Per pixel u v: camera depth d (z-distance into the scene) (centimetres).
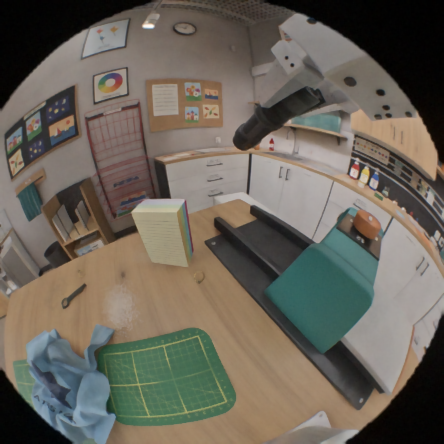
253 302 21.2
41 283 22.1
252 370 13.4
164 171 128.2
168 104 119.8
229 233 29.8
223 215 40.9
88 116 83.4
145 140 136.6
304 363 12.6
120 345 15.5
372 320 10.1
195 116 143.7
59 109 53.5
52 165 86.9
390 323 7.8
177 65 88.4
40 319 14.7
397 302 44.1
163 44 56.9
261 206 142.4
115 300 21.6
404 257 40.8
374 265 8.4
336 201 92.5
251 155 157.2
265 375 12.6
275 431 5.4
